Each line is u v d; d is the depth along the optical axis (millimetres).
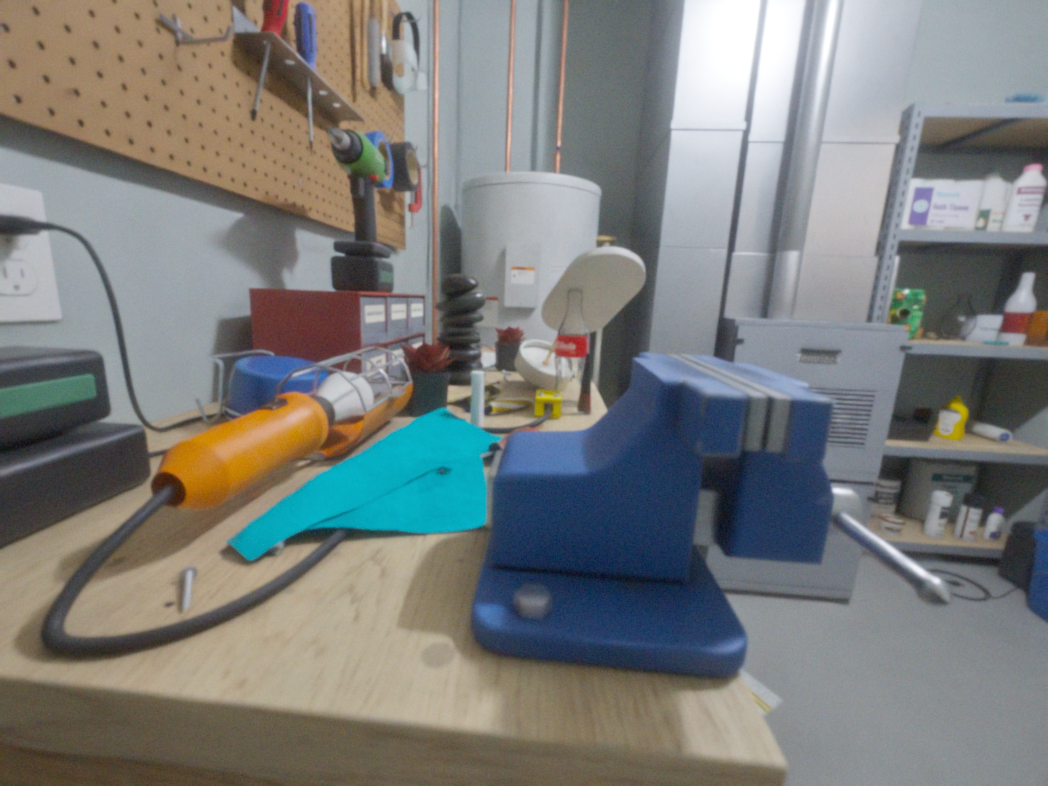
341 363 637
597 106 2090
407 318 836
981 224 1862
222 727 180
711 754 164
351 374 471
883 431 1523
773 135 1547
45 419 302
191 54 535
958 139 1888
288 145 736
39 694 185
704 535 249
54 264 422
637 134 2099
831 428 1539
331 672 193
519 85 2101
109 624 215
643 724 175
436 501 350
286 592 243
